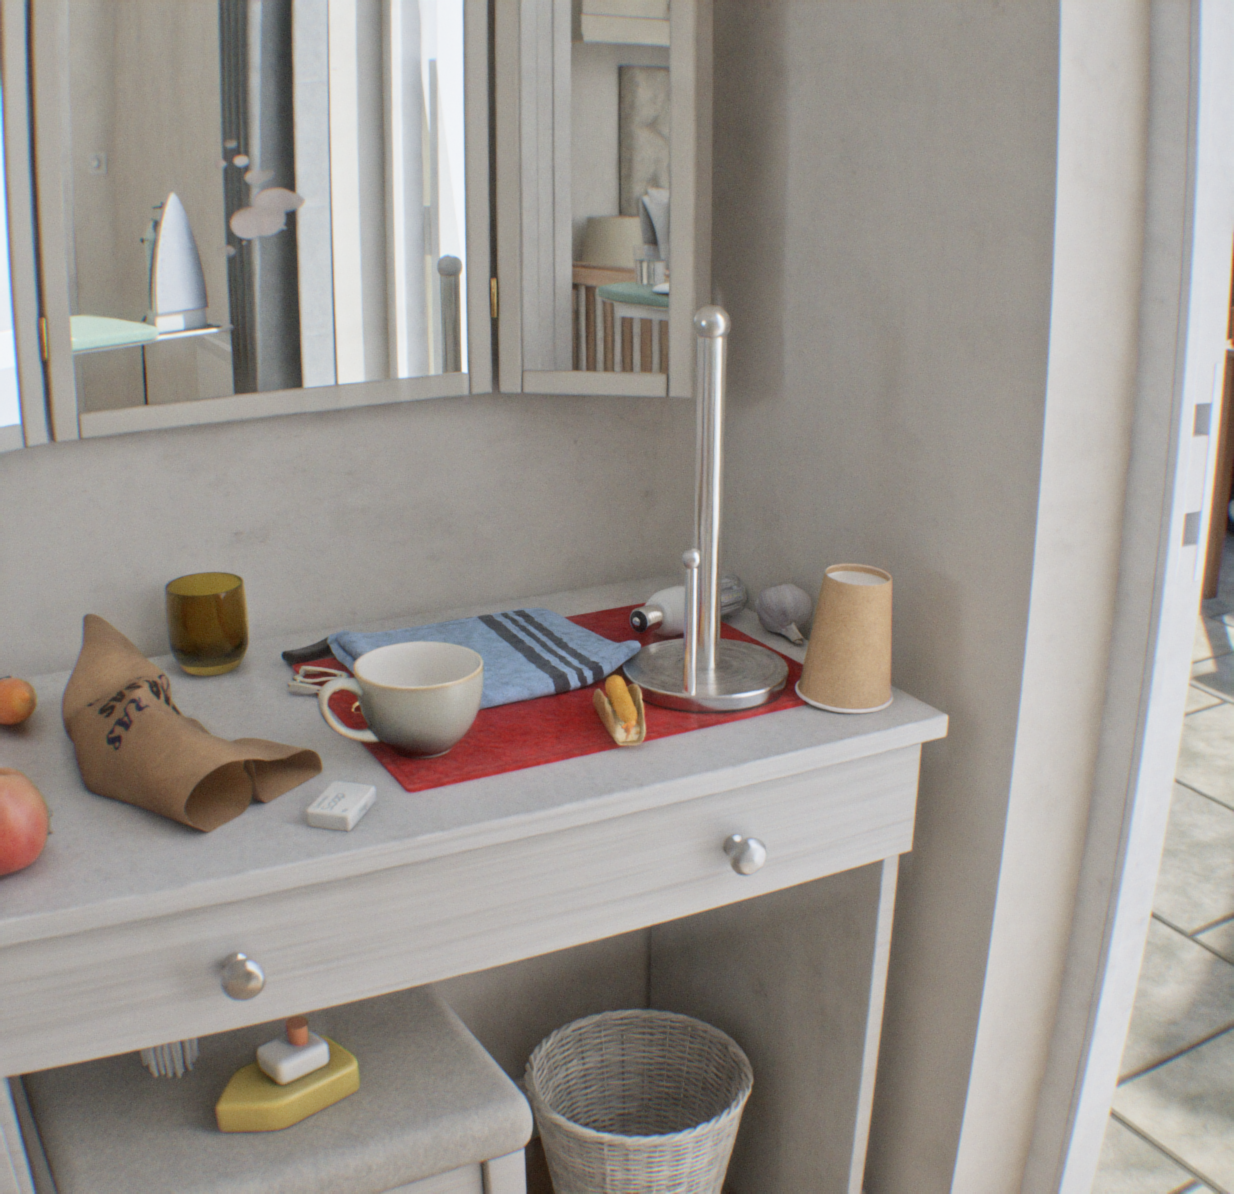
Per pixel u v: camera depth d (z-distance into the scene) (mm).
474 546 1575
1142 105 1136
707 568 1300
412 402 1495
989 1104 1420
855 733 1244
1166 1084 1899
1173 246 1148
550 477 1593
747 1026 1629
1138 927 1375
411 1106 1218
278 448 1442
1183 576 1252
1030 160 1137
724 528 1672
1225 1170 1708
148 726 1086
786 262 1478
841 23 1324
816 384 1466
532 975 1777
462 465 1541
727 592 1504
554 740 1224
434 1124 1198
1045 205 1132
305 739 1233
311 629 1515
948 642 1339
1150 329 1190
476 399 1527
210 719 1272
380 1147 1170
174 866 1015
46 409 1321
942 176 1239
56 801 1109
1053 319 1152
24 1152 1115
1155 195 1155
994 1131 1440
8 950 954
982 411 1247
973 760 1329
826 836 1274
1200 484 1229
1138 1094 1882
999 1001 1373
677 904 1218
